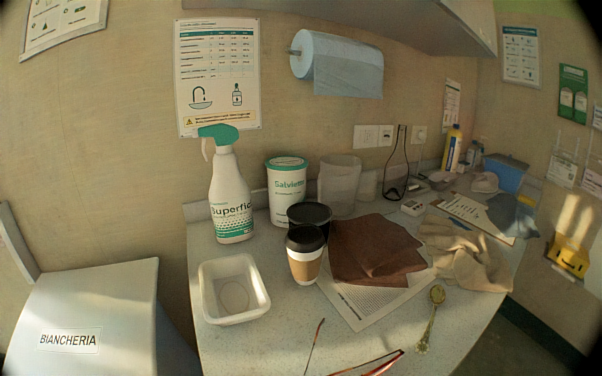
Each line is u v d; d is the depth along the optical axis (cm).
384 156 81.2
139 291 36.5
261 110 55.3
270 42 48.8
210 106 49.1
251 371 22.0
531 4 38.5
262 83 52.5
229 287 36.2
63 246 40.8
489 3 35.6
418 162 90.9
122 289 36.0
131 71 37.4
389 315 29.6
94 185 42.0
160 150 47.8
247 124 54.8
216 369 21.7
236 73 48.5
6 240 24.3
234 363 22.9
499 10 62.0
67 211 39.5
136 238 52.0
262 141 58.7
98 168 41.3
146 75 39.5
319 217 45.5
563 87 43.8
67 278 33.7
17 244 28.3
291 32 49.7
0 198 24.4
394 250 40.1
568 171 50.5
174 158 50.1
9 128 22.4
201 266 36.1
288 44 50.8
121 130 41.4
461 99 95.6
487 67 89.5
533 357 47.1
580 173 44.4
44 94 26.8
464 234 46.7
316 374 21.7
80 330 23.1
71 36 24.7
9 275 28.5
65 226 40.0
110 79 35.5
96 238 46.0
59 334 19.7
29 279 30.6
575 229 48.1
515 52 66.2
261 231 53.6
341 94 46.2
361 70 45.9
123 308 31.5
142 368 21.4
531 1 37.2
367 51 44.8
